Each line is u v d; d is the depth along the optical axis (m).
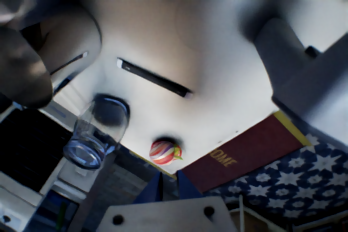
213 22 0.201
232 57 0.222
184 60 0.235
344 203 1.598
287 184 1.538
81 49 0.197
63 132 1.121
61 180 1.240
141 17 0.211
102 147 0.244
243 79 0.237
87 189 1.319
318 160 1.301
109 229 0.102
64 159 0.981
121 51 0.242
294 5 0.174
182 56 0.232
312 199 1.626
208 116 0.285
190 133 0.314
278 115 1.124
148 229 0.100
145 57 0.242
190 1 0.192
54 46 0.161
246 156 1.397
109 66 0.260
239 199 1.698
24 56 0.213
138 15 0.210
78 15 0.198
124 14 0.212
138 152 0.373
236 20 0.195
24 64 0.212
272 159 1.369
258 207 1.853
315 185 1.489
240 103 0.260
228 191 1.749
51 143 1.221
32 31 0.144
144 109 0.298
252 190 1.675
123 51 0.242
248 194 1.727
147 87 0.271
